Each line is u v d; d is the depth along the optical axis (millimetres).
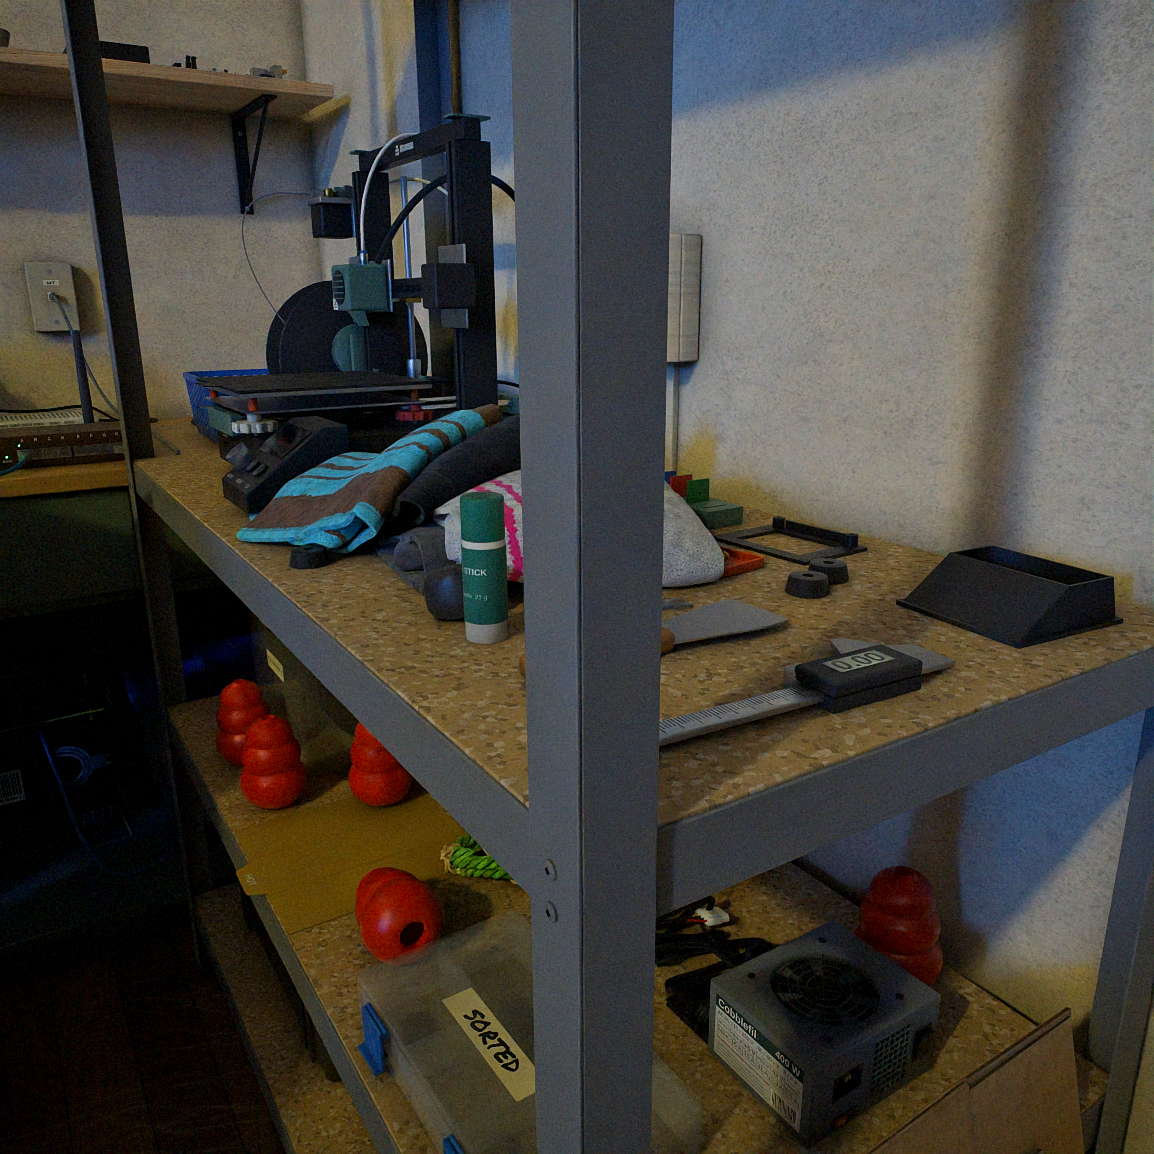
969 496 722
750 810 377
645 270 286
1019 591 558
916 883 724
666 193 284
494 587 532
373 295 1024
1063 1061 607
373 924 755
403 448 719
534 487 313
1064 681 488
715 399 950
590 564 301
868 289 771
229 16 1699
